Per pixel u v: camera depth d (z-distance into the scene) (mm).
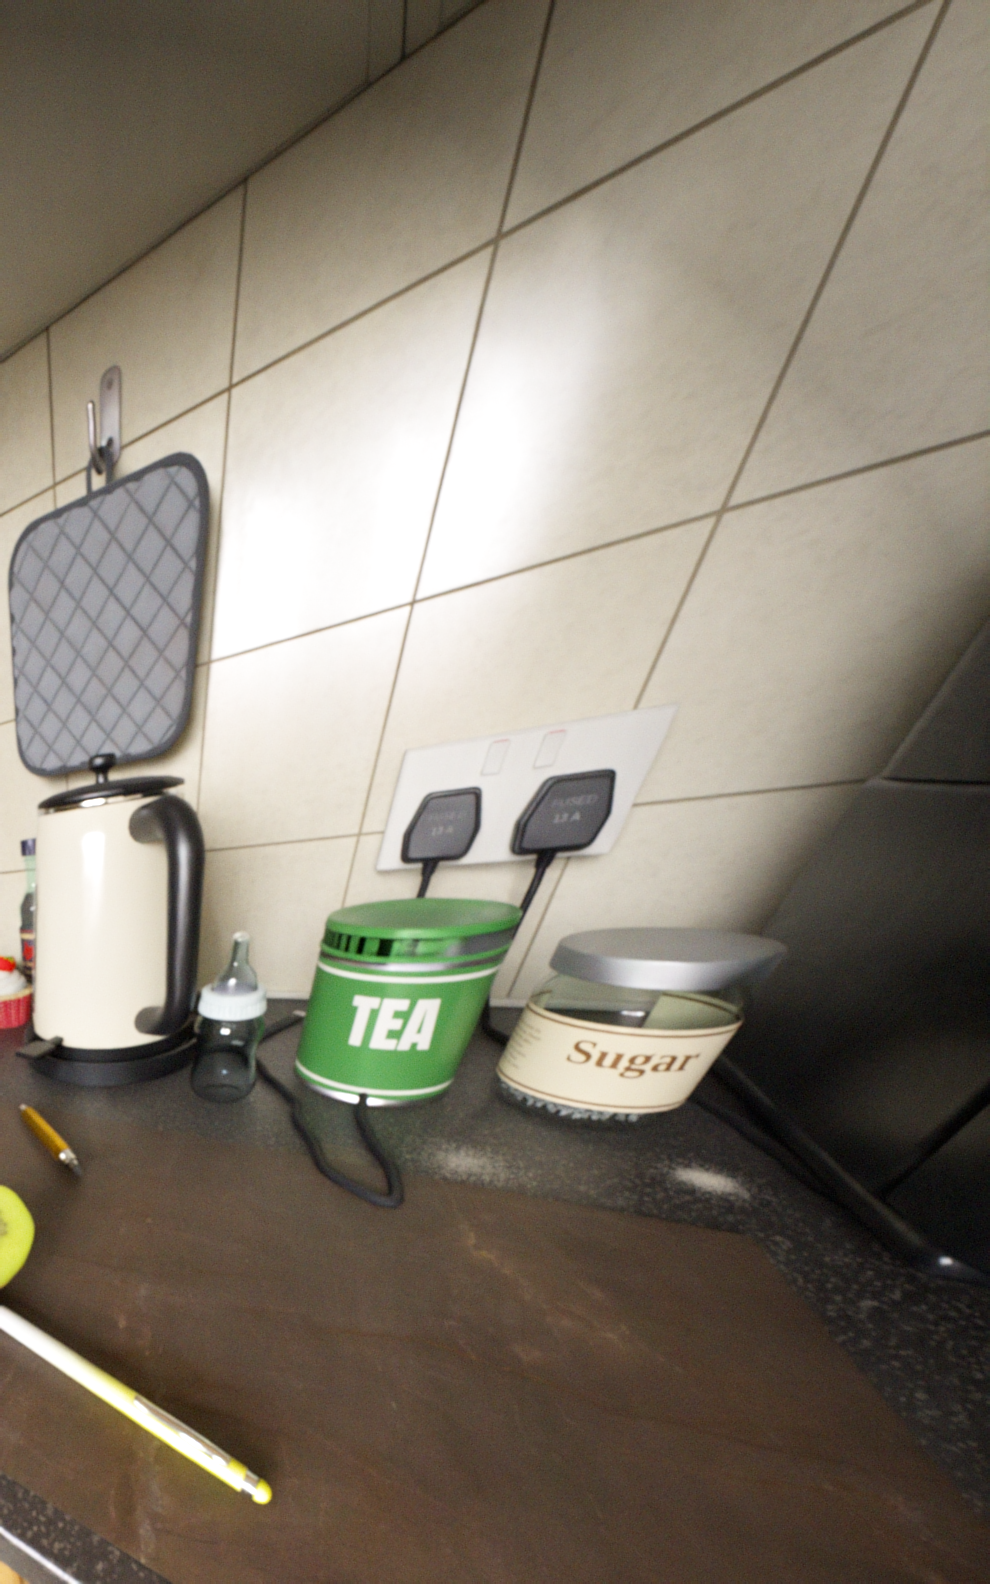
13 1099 439
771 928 295
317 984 362
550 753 355
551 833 361
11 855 643
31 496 456
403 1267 236
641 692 343
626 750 340
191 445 392
